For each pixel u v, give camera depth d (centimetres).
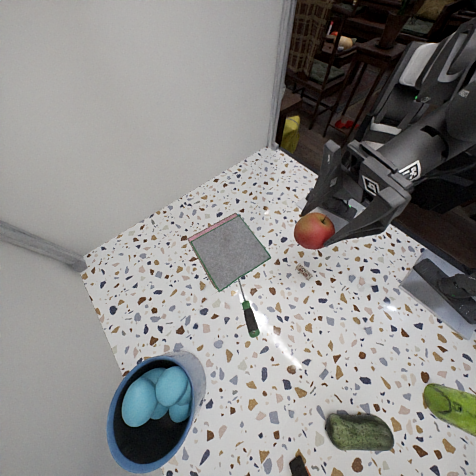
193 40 44.3
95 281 60.0
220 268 61.1
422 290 56.4
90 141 44.2
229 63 53.6
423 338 51.1
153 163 58.8
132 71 40.8
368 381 46.6
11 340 31.4
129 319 54.3
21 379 29.0
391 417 43.3
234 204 75.1
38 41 30.6
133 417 30.4
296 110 239.5
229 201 75.9
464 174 121.3
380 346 50.3
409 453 40.4
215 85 55.2
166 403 32.1
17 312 35.3
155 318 54.4
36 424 27.0
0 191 39.6
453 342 50.6
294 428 42.6
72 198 49.9
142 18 36.5
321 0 142.1
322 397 45.2
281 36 57.7
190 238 67.0
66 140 41.2
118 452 30.3
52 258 54.5
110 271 61.7
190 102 53.7
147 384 33.1
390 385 46.2
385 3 260.5
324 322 53.4
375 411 43.8
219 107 61.1
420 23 263.5
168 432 38.5
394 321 53.3
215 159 75.9
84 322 48.6
